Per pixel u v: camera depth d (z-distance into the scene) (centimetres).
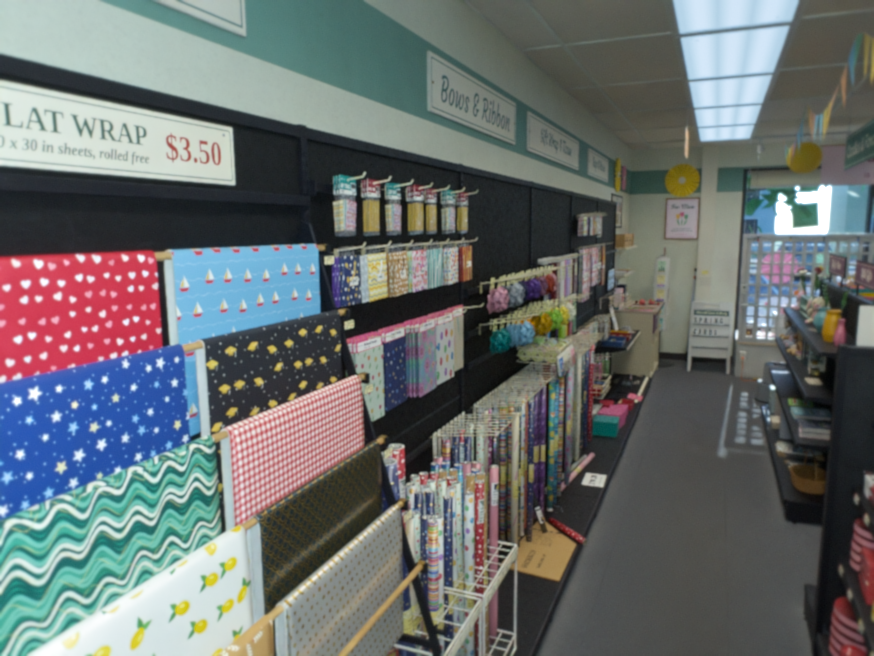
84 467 105.6
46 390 98.8
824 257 760.1
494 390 345.4
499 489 342.4
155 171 132.8
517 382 360.7
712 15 326.4
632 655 285.9
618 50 396.7
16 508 95.5
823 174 722.8
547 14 329.1
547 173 472.5
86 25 127.4
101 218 123.6
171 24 146.8
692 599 328.5
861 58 420.4
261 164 165.8
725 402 696.0
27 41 116.8
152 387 117.6
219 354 133.2
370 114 231.5
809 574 351.1
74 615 98.1
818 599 277.9
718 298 889.2
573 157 546.5
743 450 546.4
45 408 98.8
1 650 88.1
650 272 918.1
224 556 120.0
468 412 309.9
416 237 253.5
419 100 268.1
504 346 311.6
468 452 280.8
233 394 137.8
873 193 812.3
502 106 364.6
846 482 271.5
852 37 373.3
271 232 170.9
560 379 388.2
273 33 179.8
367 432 181.6
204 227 148.5
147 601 104.0
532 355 376.5
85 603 99.8
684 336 913.3
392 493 181.9
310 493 146.0
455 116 301.6
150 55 141.9
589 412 497.0
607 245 698.1
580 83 486.6
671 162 886.6
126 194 124.7
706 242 878.2
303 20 192.2
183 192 137.9
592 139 628.6
